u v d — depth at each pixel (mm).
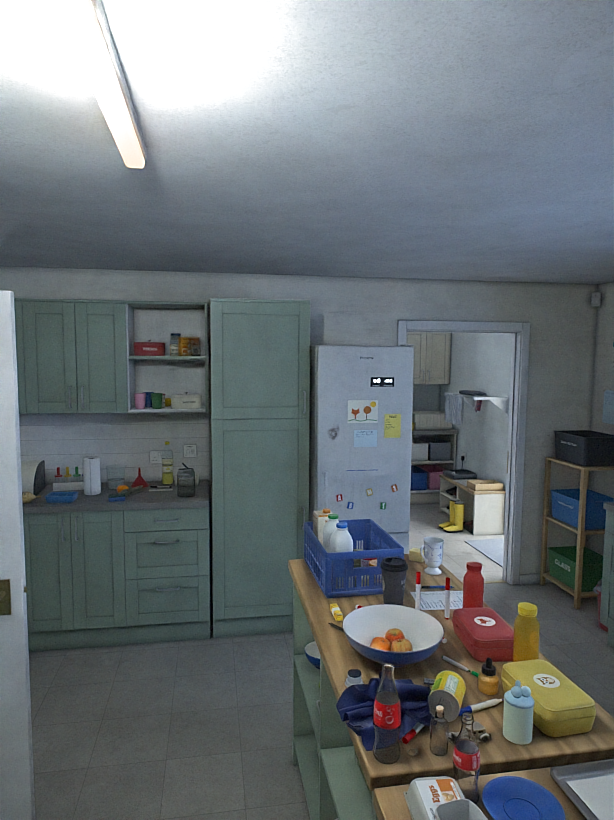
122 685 3062
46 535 3297
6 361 1790
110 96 1123
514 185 1884
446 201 2081
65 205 2170
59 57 1095
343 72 1146
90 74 1036
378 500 3508
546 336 4323
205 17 963
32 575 3306
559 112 1325
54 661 3298
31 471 3528
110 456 3874
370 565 2150
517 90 1218
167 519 3395
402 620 1744
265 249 3027
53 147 1568
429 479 6927
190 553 3444
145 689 3026
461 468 6764
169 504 3369
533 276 3950
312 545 2251
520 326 4266
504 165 1690
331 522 2179
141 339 3833
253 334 3392
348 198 2050
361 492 3485
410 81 1181
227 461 3438
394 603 1964
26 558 3284
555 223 2406
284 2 921
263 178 1827
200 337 3895
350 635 1655
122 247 2997
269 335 3408
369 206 2156
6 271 3666
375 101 1274
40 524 3286
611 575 3401
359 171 1753
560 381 4377
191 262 3458
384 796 1132
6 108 1323
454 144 1527
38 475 3559
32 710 2841
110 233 2658
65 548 3315
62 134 1476
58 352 3468
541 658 1639
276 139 1500
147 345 3583
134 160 1488
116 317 3497
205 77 1170
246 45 1049
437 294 4151
